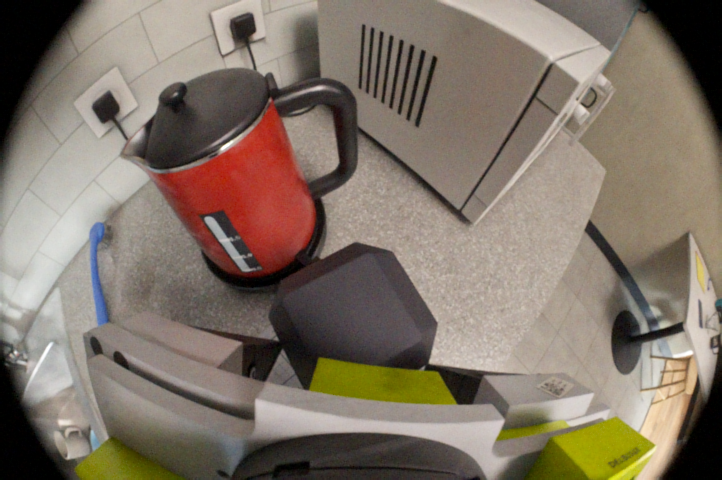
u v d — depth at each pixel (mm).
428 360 124
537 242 378
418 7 190
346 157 279
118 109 230
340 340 117
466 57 202
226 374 56
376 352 115
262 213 219
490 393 72
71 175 237
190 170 149
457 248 366
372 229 369
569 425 56
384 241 363
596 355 1153
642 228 1052
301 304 123
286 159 217
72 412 308
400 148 384
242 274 290
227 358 66
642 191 948
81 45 120
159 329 67
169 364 51
